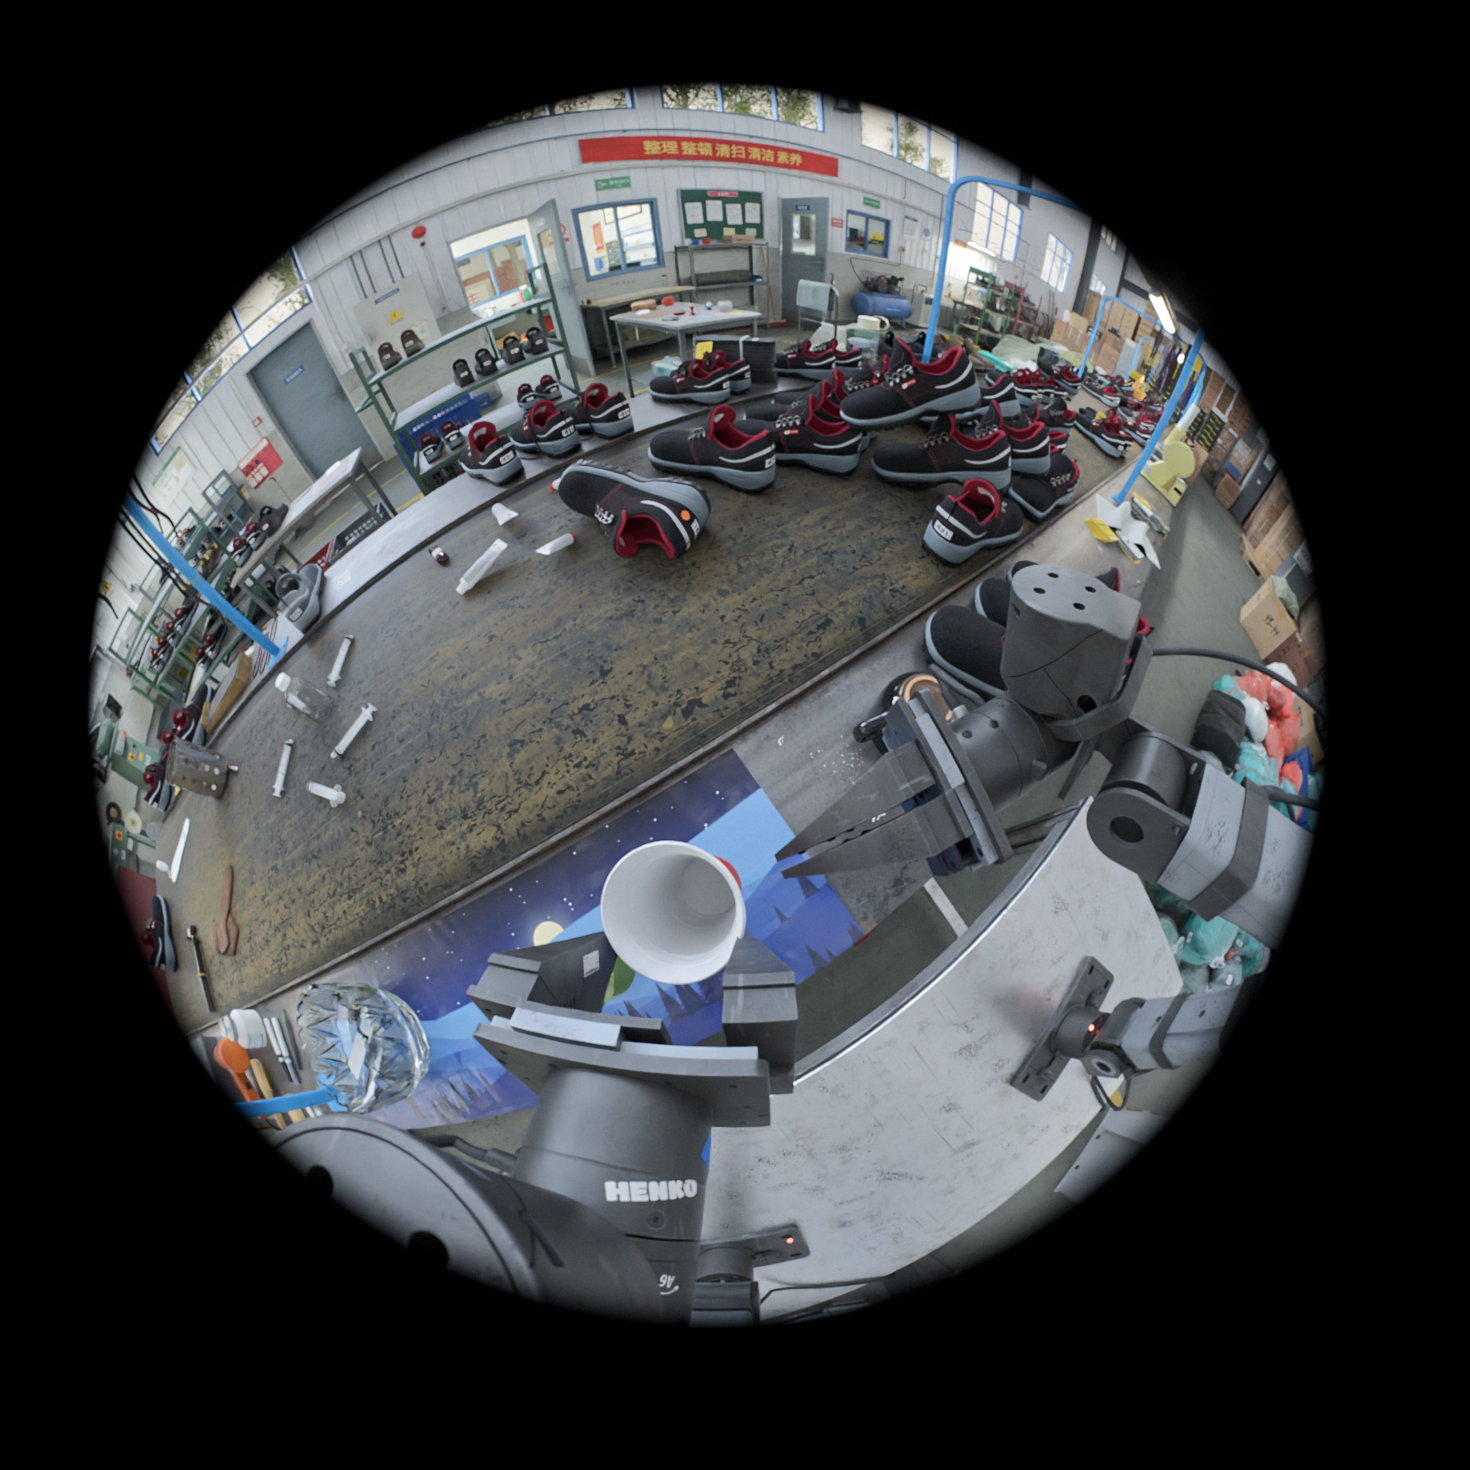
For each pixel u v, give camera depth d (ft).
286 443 6.419
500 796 1.596
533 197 4.705
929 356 3.495
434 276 5.600
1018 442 1.939
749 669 1.788
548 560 2.235
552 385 5.278
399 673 1.963
